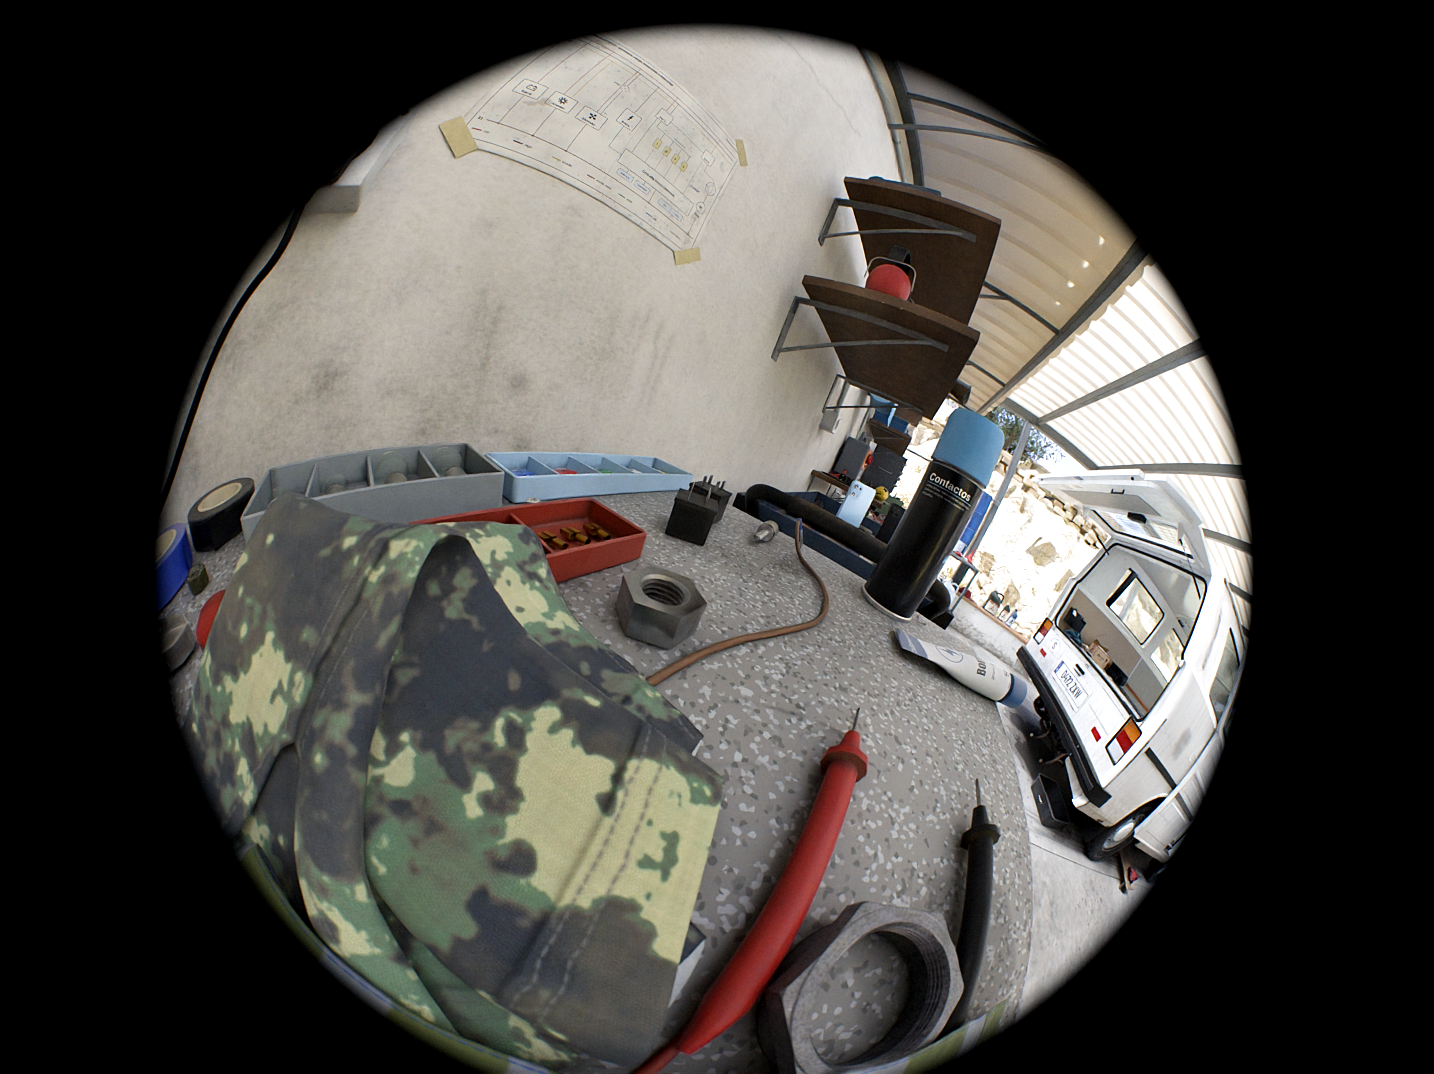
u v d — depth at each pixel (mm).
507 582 93
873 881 55
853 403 1202
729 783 78
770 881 54
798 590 209
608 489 240
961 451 172
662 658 114
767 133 145
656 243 215
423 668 57
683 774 64
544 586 105
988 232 186
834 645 163
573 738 61
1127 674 1146
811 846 57
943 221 233
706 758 84
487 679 64
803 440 896
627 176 135
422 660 58
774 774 85
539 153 74
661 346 314
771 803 75
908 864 60
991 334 1220
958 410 173
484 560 89
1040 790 975
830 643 163
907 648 175
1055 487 1388
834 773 79
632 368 304
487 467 162
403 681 51
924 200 208
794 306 456
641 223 186
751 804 74
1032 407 2006
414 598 61
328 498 73
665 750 67
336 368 86
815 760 93
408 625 59
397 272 80
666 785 60
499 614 77
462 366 168
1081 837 598
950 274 374
